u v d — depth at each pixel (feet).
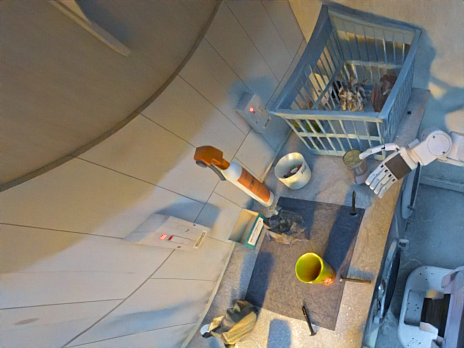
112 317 1.454
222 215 1.886
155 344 1.649
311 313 1.919
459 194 5.647
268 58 2.027
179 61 1.530
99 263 1.358
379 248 2.116
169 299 1.626
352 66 2.623
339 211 2.202
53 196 1.244
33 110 1.223
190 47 1.578
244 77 1.838
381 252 2.105
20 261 1.239
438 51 2.249
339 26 2.136
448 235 5.328
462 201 5.591
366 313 1.949
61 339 1.375
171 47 1.511
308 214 2.192
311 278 1.837
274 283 1.984
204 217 1.719
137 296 1.494
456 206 5.547
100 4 1.358
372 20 2.049
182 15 1.570
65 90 1.266
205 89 1.610
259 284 1.976
